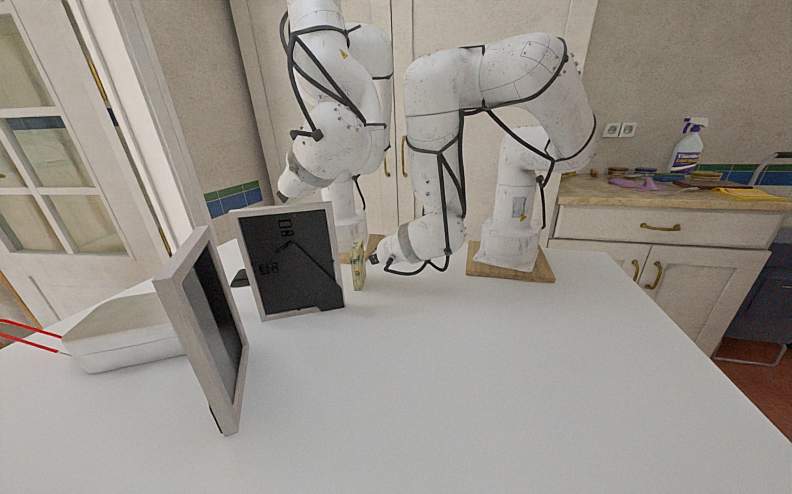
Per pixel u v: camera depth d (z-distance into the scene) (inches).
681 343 16.34
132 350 15.55
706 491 9.87
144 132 37.00
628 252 45.23
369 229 54.97
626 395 13.38
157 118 36.25
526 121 41.23
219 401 11.34
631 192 44.79
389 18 39.69
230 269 26.68
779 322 52.97
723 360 57.82
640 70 53.08
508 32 37.49
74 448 11.85
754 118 52.12
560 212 45.32
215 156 45.22
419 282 23.49
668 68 52.05
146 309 16.87
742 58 49.27
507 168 22.14
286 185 16.76
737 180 56.47
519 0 35.91
